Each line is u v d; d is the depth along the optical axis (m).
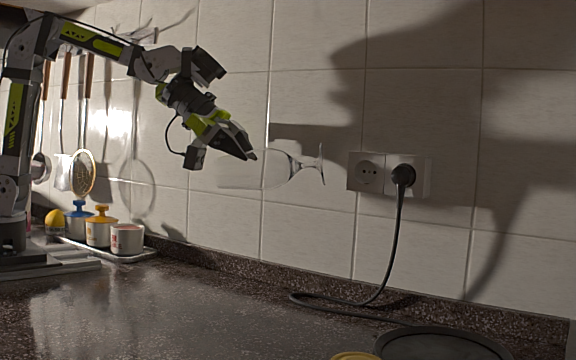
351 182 0.787
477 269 0.713
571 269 0.635
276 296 0.833
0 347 0.527
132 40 1.125
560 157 0.642
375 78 0.798
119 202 1.174
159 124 1.084
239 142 0.862
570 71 0.628
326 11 0.844
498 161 0.693
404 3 0.764
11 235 0.807
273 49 0.908
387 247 0.795
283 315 0.742
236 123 0.884
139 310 0.715
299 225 0.888
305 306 0.785
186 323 0.681
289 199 0.898
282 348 0.618
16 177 0.801
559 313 0.644
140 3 1.118
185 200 1.045
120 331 0.628
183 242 1.033
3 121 1.541
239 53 0.953
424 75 0.752
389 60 0.783
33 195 1.424
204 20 1.003
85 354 0.546
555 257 0.648
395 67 0.778
